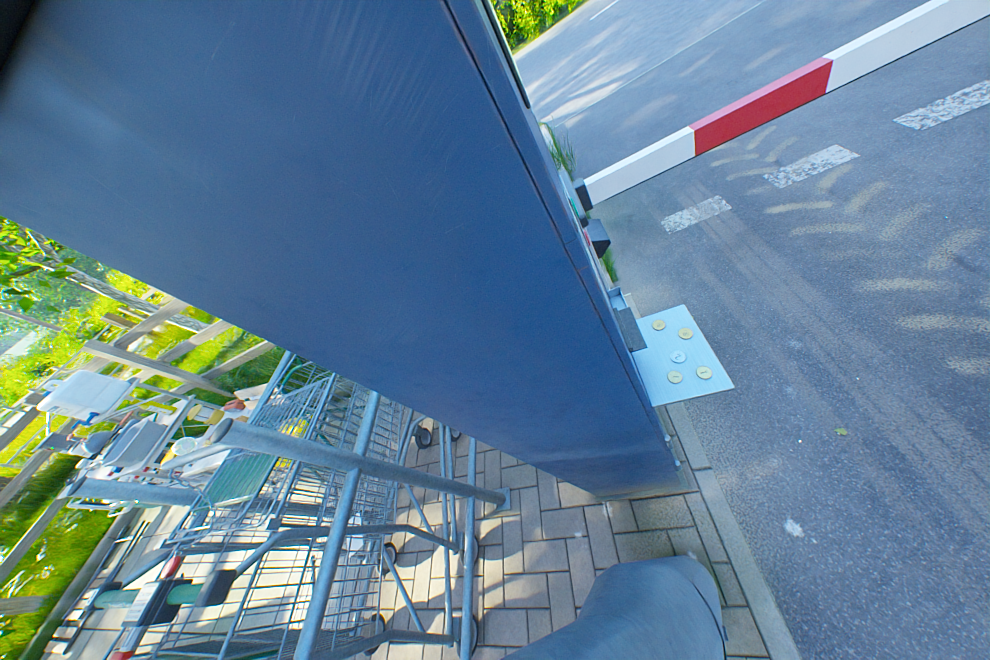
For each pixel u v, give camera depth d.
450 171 0.187
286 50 0.141
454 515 1.292
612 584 0.313
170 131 0.163
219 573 0.596
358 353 0.336
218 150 0.172
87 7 0.127
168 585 0.638
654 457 0.759
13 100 0.150
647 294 1.665
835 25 2.216
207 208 0.198
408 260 0.239
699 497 1.070
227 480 0.915
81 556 2.935
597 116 3.310
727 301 1.425
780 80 0.776
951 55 1.600
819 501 0.927
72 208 0.193
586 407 0.488
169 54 0.140
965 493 0.810
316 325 0.295
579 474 0.867
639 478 0.954
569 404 0.475
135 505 2.911
